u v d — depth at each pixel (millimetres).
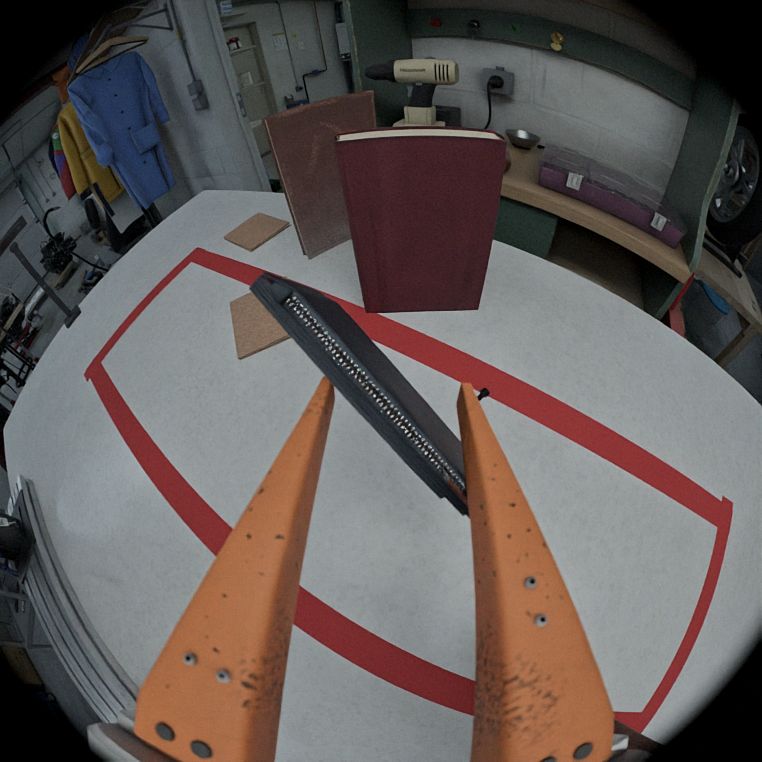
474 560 70
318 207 399
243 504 287
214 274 484
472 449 85
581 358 329
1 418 677
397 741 148
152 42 523
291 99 2765
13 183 1561
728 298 513
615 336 339
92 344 457
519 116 568
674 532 205
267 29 1696
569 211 429
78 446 341
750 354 1078
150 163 1117
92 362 429
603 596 197
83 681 116
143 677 172
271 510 66
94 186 1156
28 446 354
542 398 310
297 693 184
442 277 332
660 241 374
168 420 346
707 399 270
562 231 706
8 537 179
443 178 226
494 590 52
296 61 2378
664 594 172
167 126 1157
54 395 408
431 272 326
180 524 278
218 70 798
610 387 305
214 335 407
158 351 410
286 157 311
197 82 793
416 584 237
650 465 251
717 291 540
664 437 262
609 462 264
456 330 366
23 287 2823
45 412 390
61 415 378
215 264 499
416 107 468
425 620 219
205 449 322
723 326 1233
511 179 474
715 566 158
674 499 224
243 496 292
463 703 167
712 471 222
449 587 232
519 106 540
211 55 698
